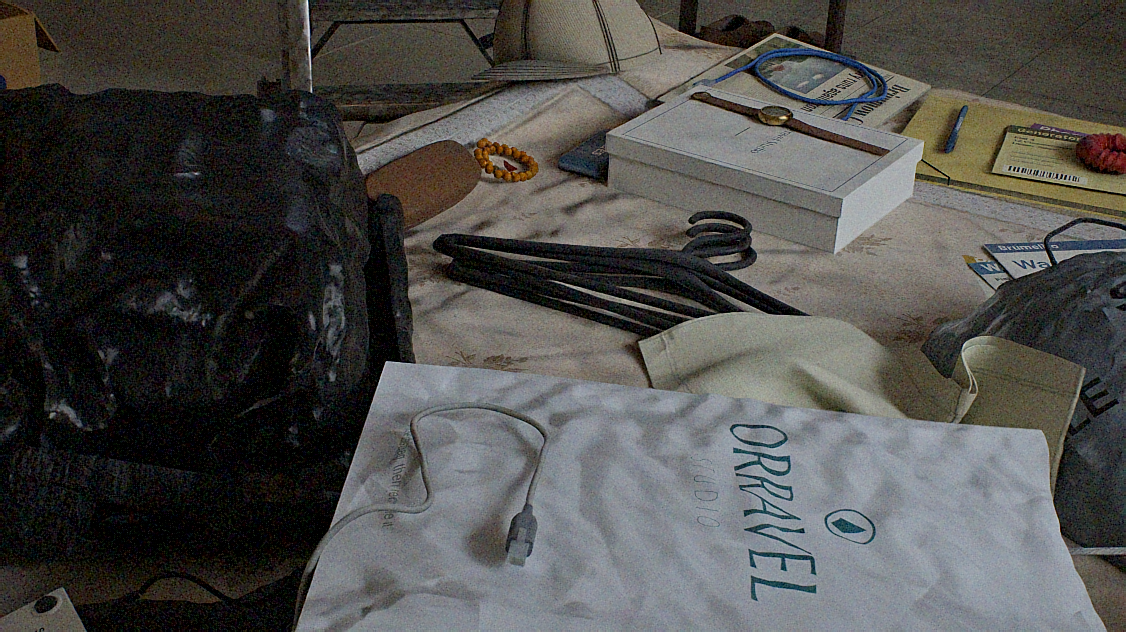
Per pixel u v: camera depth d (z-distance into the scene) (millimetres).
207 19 3707
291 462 1119
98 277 1082
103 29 3611
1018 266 1535
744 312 1362
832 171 1578
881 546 916
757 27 3529
